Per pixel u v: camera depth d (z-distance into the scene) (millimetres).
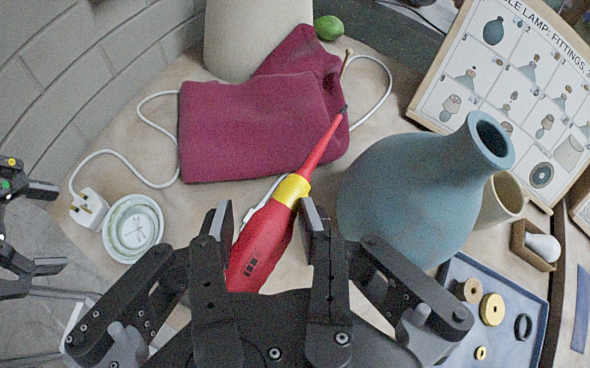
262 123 357
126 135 355
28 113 205
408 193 190
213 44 378
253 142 354
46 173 273
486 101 374
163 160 347
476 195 174
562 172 361
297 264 315
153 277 79
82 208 249
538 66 296
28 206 980
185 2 376
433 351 62
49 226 973
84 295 768
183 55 446
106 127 355
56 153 281
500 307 306
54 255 923
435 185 177
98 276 943
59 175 301
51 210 282
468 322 62
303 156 350
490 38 314
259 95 382
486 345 289
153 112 379
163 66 428
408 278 83
